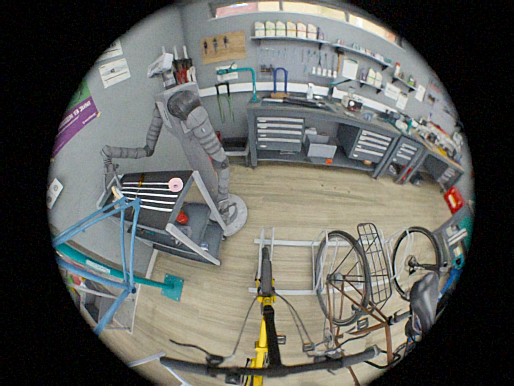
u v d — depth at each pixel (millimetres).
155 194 628
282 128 1465
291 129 1461
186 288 1043
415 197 1551
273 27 823
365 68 1039
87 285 528
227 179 838
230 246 1318
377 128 1169
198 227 850
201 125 521
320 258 1162
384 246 1173
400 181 1790
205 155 878
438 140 1068
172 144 1441
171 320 822
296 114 1278
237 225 1407
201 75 1433
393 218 1372
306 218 1477
